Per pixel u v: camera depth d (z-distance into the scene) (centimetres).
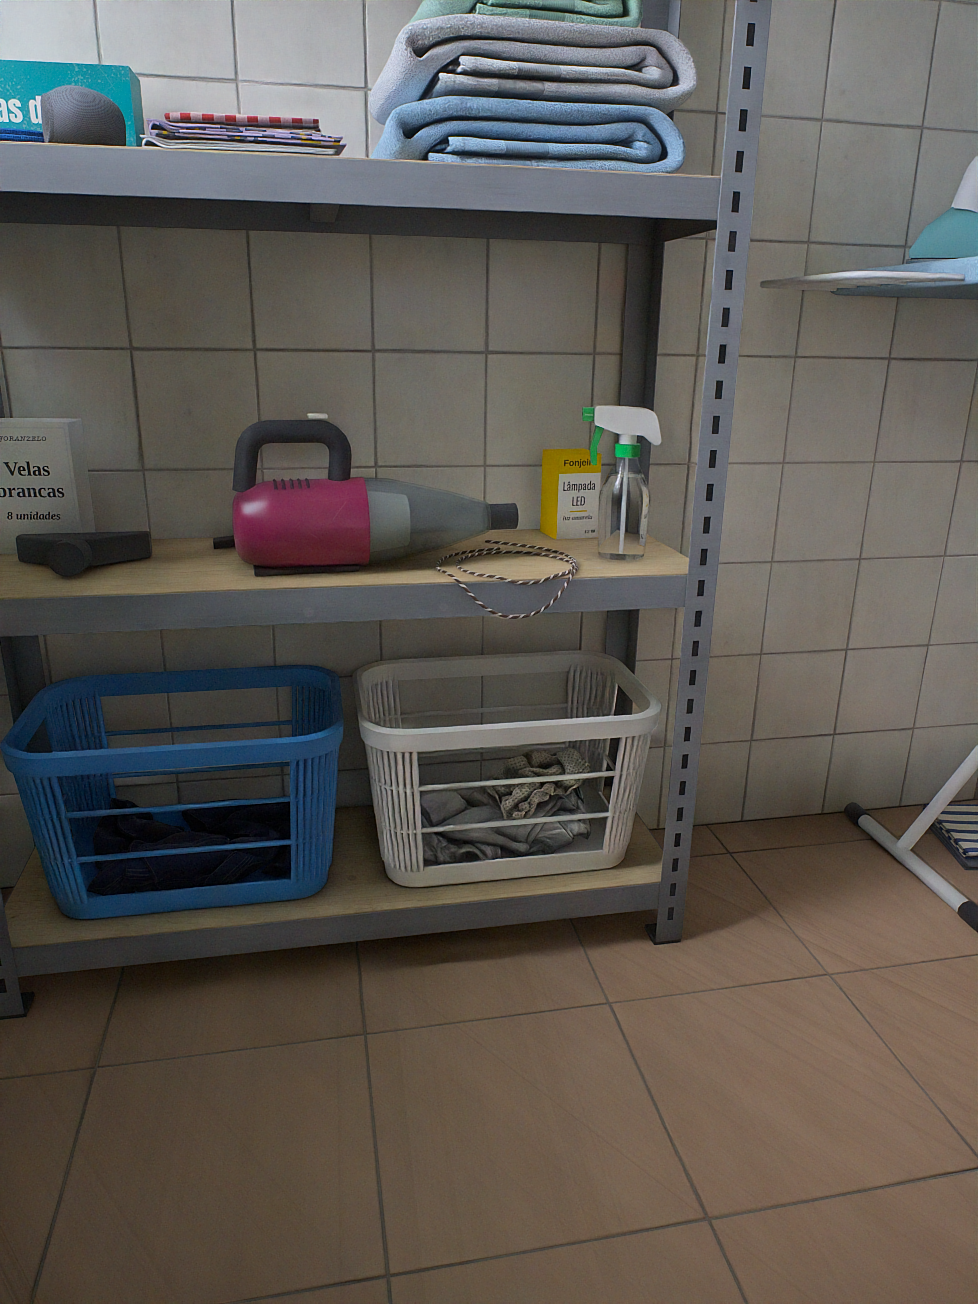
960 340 136.9
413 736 109.1
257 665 132.0
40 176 82.8
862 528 143.9
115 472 119.9
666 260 124.8
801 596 145.7
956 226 111.2
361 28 109.0
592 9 92.6
